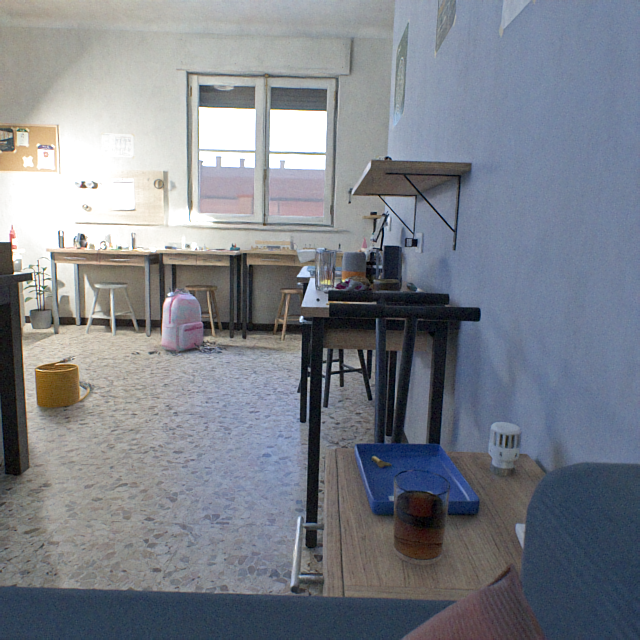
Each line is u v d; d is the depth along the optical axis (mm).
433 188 1880
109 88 4798
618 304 684
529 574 319
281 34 4718
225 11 4424
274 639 431
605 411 707
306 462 2171
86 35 4728
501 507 737
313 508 1549
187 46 4689
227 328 5131
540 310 927
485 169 1273
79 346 4189
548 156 914
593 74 767
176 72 4774
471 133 1407
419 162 1392
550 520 302
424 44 2151
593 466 320
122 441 2327
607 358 706
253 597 484
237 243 5013
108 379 3288
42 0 4324
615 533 257
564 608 274
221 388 3173
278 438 2418
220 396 3016
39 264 5054
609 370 700
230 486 1943
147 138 4866
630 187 665
